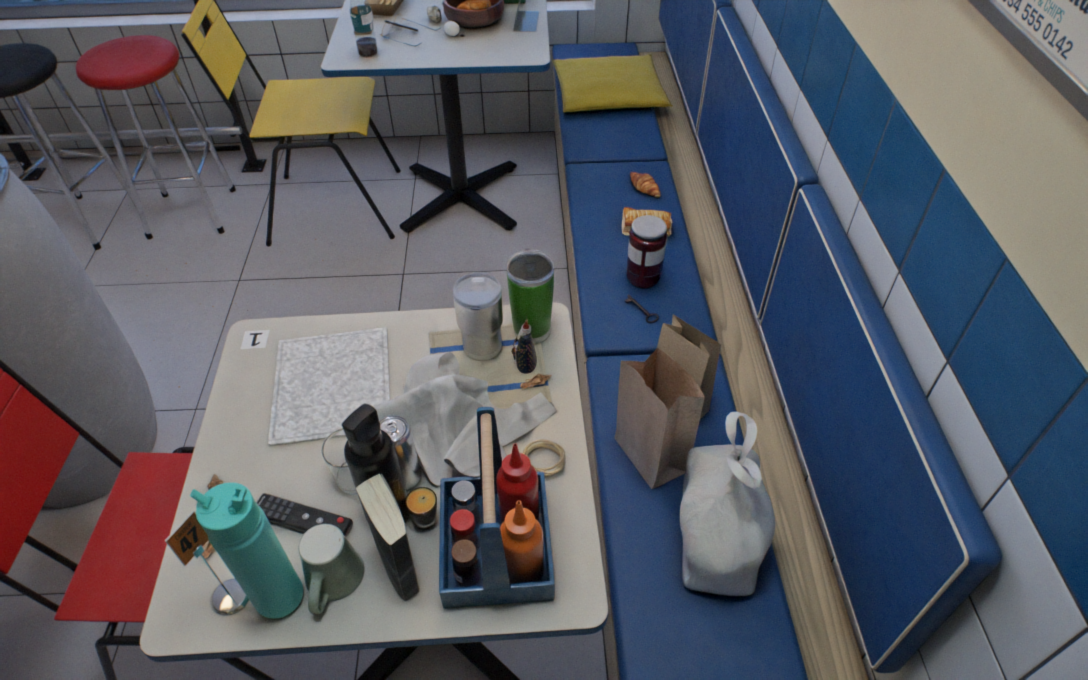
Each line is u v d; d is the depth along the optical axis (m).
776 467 1.729
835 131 1.487
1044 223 0.904
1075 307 0.858
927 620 1.117
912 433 1.121
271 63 3.120
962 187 1.070
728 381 1.903
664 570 1.505
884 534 1.220
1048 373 0.904
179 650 1.111
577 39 3.104
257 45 3.061
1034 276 0.925
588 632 1.141
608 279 2.081
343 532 1.223
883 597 1.231
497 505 1.265
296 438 1.363
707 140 2.270
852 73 1.401
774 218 1.697
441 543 1.165
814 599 1.517
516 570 1.122
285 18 2.990
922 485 1.096
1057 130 0.875
